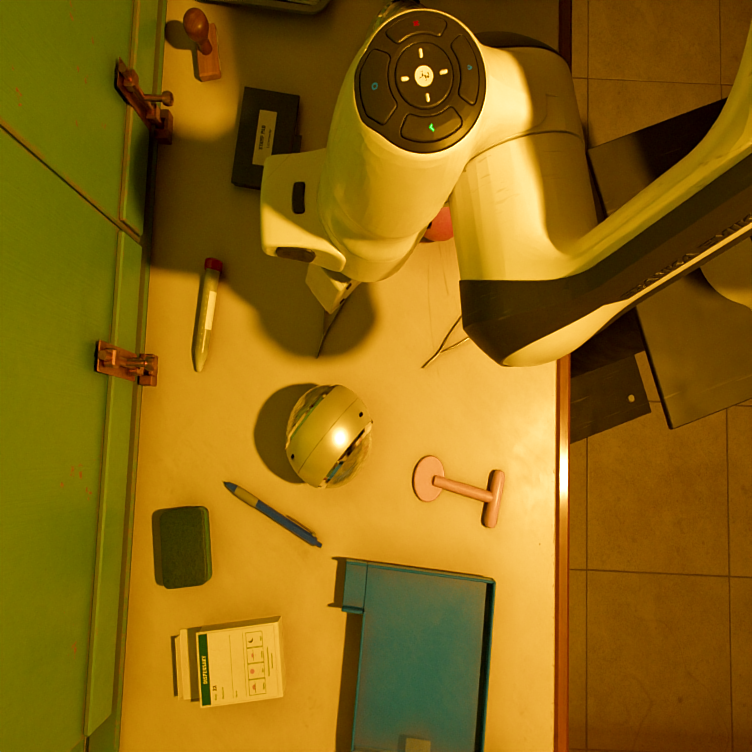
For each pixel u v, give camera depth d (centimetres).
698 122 76.3
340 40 71.8
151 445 67.8
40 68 47.8
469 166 35.9
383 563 64.9
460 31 30.0
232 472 67.6
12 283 45.0
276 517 66.3
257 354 68.7
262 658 63.3
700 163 25.8
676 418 73.2
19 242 45.7
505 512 67.3
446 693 63.6
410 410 68.2
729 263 70.7
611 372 158.0
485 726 62.0
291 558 66.8
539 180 33.9
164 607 66.4
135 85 61.0
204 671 63.2
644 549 155.5
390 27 29.9
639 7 167.7
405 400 68.3
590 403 157.3
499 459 67.8
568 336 34.7
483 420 68.1
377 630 64.1
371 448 67.8
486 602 64.3
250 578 66.7
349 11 72.1
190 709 65.5
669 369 73.7
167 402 68.2
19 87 45.1
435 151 29.6
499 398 68.3
